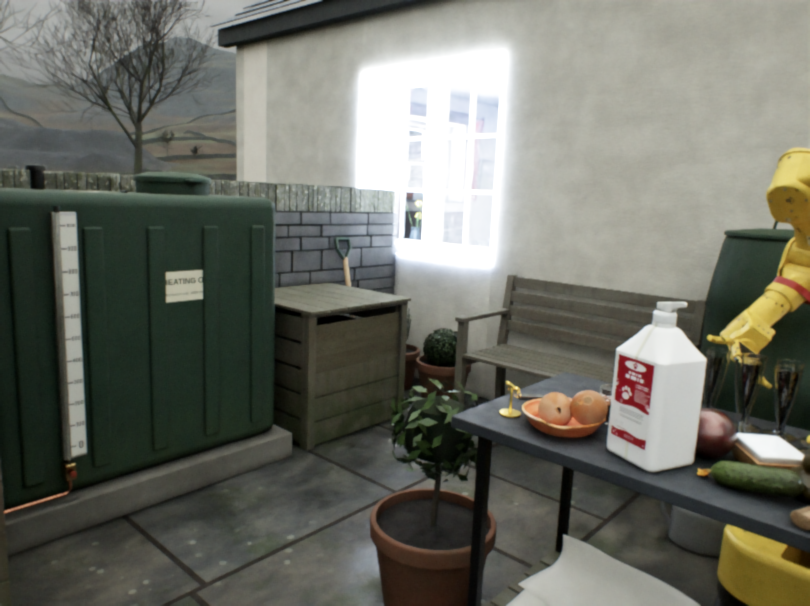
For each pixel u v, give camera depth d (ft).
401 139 14.208
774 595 5.094
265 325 9.098
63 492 7.320
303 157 15.980
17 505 6.941
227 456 8.687
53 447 7.107
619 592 5.160
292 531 7.477
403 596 5.701
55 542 7.041
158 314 7.790
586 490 8.867
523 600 5.132
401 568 5.612
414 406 5.803
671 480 3.651
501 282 12.224
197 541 7.181
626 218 10.409
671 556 7.280
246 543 7.182
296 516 7.826
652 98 9.938
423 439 5.592
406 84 13.922
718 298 8.049
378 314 11.527
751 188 9.105
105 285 7.287
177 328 8.054
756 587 5.187
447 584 5.574
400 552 5.522
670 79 9.726
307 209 12.020
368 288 13.571
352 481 8.843
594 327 10.621
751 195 9.114
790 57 8.626
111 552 6.894
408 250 14.342
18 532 6.770
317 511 7.970
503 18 11.636
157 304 7.761
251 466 9.027
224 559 6.854
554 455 4.027
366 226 13.253
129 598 6.140
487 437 4.381
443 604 5.641
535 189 11.520
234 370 8.804
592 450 4.048
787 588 5.022
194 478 8.337
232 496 8.267
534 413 4.592
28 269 6.619
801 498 3.443
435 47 12.776
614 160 10.455
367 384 10.732
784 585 5.036
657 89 9.873
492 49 11.861
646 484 3.626
